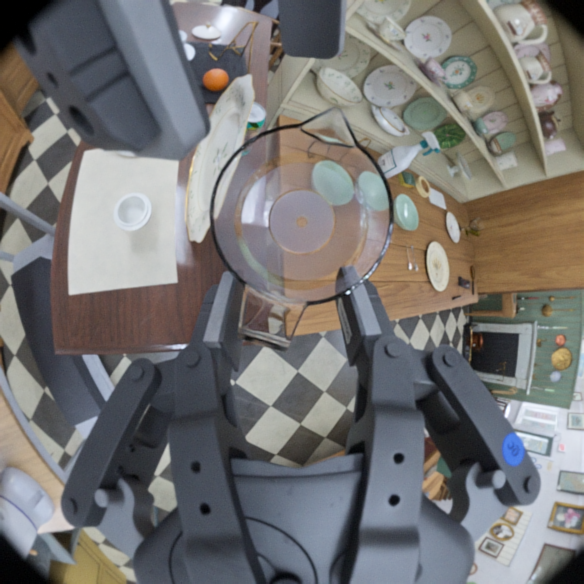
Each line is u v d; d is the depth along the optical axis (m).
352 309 0.073
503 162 0.796
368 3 0.268
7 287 0.541
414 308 0.814
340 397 1.577
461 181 1.181
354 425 0.059
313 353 1.480
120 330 0.297
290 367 1.396
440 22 0.263
